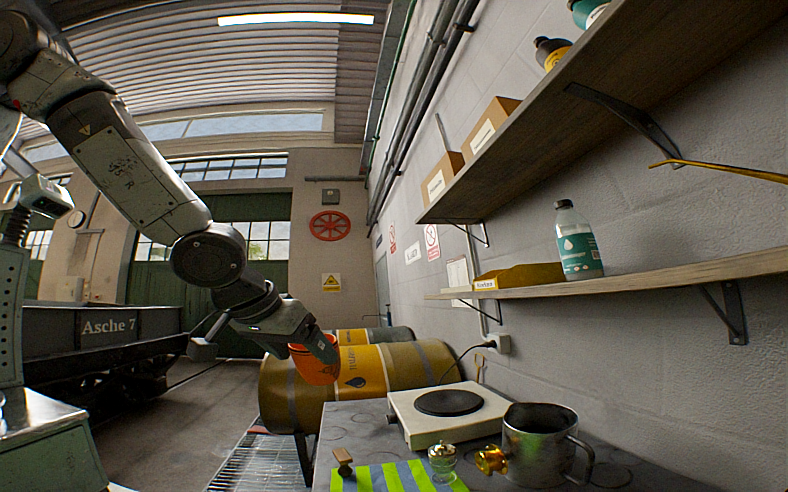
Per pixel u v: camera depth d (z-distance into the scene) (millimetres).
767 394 102
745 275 95
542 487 227
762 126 126
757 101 118
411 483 296
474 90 857
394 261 2553
